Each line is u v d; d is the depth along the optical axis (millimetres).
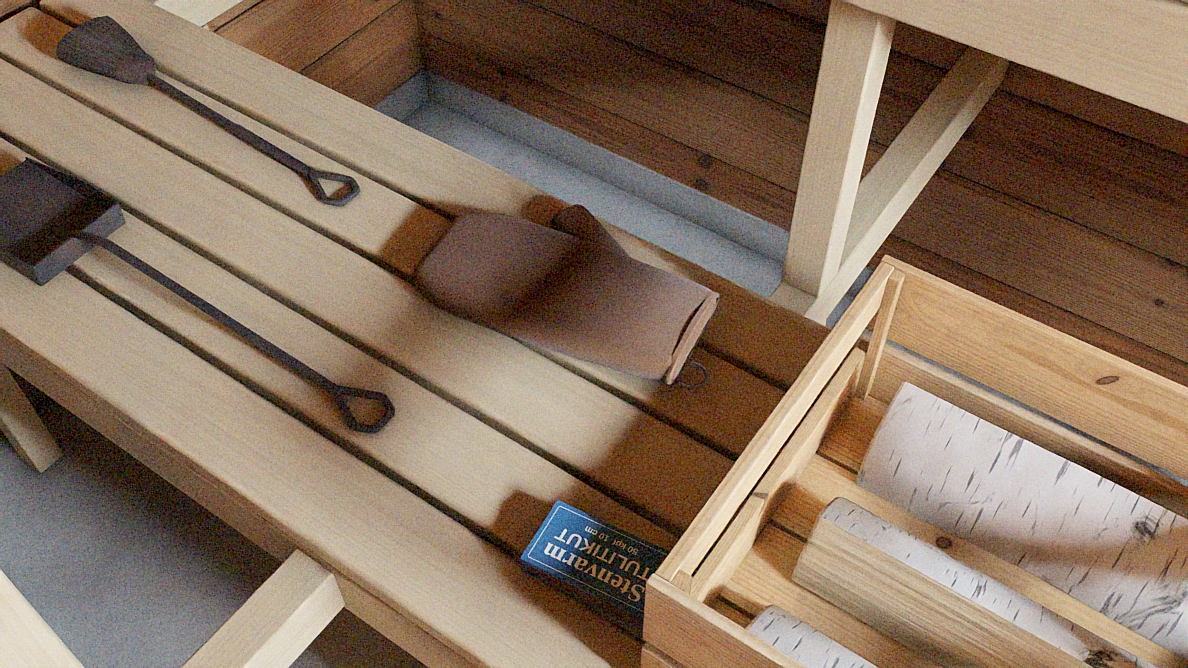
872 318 951
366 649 1515
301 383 1037
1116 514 846
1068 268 1632
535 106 2110
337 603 983
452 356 1057
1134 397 839
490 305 1056
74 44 1328
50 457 1703
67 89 1337
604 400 1022
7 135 1284
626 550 896
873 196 1241
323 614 970
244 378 1053
